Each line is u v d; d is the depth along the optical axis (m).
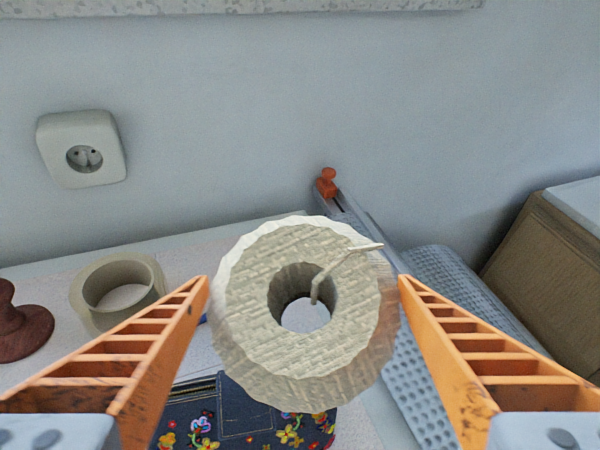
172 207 0.603
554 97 0.763
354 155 0.670
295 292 0.169
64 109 0.456
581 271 0.777
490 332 0.103
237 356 0.124
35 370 0.417
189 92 0.496
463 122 0.715
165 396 0.099
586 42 0.696
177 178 0.572
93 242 0.592
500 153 0.818
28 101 0.437
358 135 0.644
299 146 0.615
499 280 0.957
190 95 0.499
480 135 0.757
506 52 0.643
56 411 0.084
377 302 0.124
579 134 0.878
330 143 0.634
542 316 0.860
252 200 0.653
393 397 0.423
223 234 0.595
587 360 0.779
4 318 0.411
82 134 0.439
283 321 0.485
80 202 0.541
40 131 0.425
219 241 0.582
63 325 0.459
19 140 0.460
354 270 0.129
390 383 0.435
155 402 0.092
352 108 0.604
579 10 0.641
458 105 0.683
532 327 0.885
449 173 0.799
